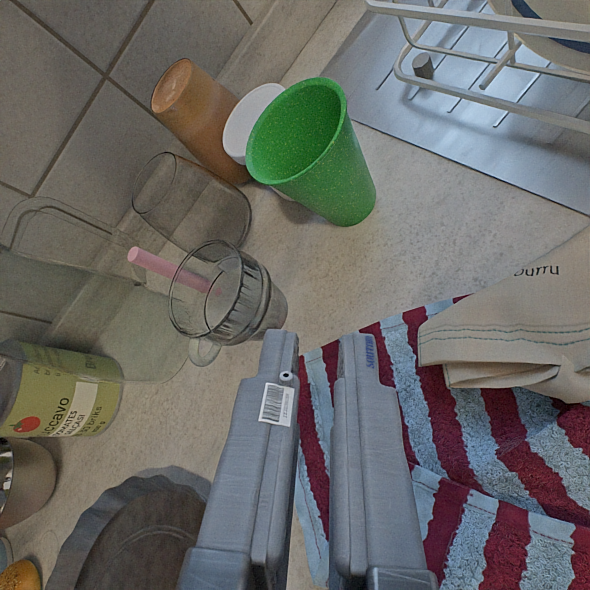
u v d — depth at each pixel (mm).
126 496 386
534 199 256
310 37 443
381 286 302
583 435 192
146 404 426
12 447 442
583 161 243
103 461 441
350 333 301
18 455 438
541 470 202
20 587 423
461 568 201
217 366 380
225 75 416
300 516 267
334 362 302
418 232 297
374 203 322
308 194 270
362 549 70
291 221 379
